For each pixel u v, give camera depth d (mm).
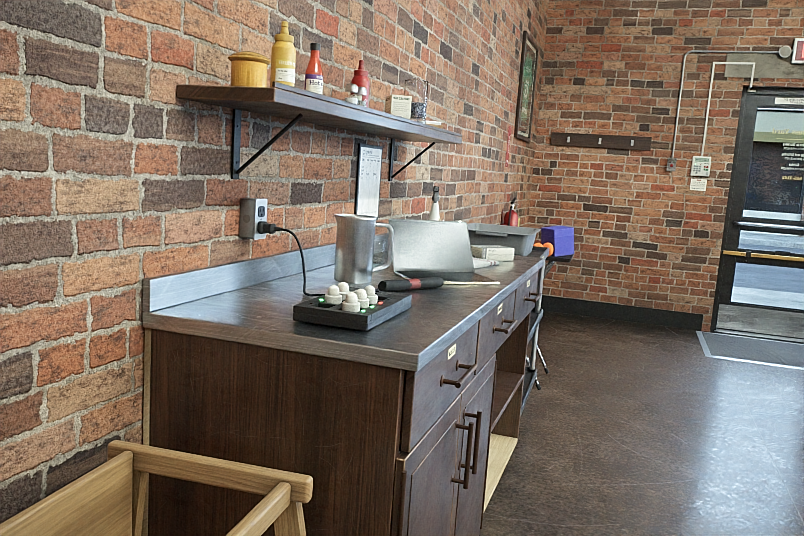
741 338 6047
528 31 5535
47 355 1248
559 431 3531
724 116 6024
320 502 1399
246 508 1457
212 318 1455
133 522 1309
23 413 1212
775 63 5849
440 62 3347
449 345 1572
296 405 1391
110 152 1340
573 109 6413
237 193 1781
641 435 3555
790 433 3739
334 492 1386
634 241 6376
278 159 1962
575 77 6375
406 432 1351
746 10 5879
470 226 3783
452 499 1798
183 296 1575
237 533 1024
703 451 3396
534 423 3621
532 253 3777
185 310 1512
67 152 1240
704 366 5026
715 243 6162
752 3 5859
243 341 1404
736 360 5266
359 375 1339
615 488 2917
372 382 1332
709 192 6130
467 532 2034
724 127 6034
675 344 5665
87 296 1325
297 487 1197
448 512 1762
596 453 3279
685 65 6075
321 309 1447
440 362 1510
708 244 6181
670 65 6113
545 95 6478
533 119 6277
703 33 6002
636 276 6406
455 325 1550
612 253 6450
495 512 2638
